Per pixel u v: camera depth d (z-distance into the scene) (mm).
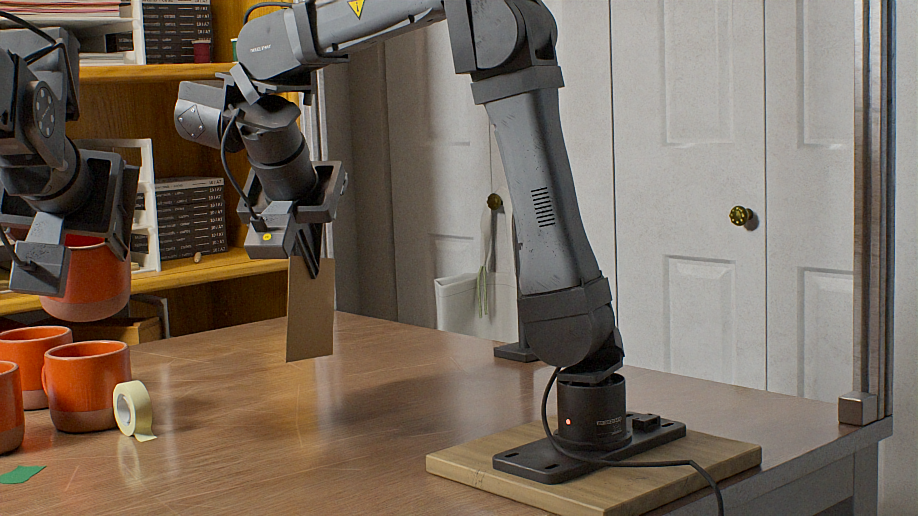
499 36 986
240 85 1129
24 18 1714
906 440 1656
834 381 1732
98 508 997
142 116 2116
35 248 969
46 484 1066
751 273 1812
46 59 908
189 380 1446
